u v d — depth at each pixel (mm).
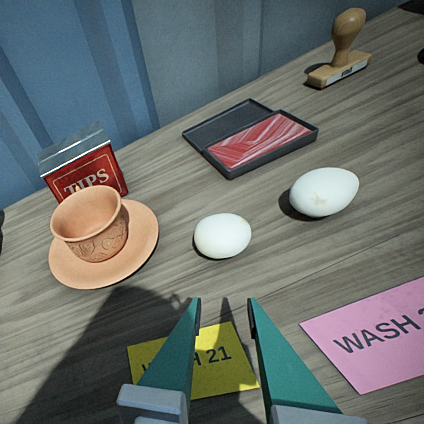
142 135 521
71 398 284
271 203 323
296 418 101
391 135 313
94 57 439
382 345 212
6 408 306
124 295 330
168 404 117
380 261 246
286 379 122
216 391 236
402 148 299
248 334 254
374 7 449
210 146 404
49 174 382
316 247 275
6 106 444
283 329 245
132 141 536
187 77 489
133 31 418
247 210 331
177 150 447
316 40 488
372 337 217
